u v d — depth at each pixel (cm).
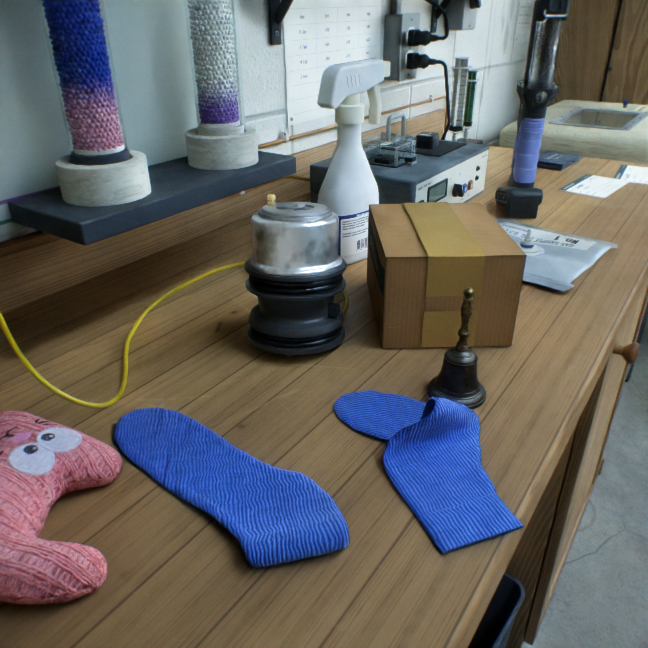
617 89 177.9
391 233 53.1
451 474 37.8
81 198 45.3
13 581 28.8
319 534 32.3
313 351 49.7
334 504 35.5
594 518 147.0
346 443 41.1
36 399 46.1
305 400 45.7
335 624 29.0
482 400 44.9
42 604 30.1
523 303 60.4
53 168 49.4
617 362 102.1
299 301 48.8
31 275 60.3
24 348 53.1
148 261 71.3
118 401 45.8
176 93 57.9
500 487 37.3
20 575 28.9
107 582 31.3
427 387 46.8
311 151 94.7
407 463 38.7
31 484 33.6
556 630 120.7
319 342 50.1
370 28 101.5
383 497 36.6
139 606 30.0
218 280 66.1
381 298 51.4
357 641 28.3
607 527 144.4
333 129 100.8
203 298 62.0
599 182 101.1
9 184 46.7
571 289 63.3
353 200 66.0
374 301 57.4
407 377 48.4
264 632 28.7
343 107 62.5
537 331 55.2
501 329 51.7
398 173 77.6
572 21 177.6
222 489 36.8
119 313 59.1
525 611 107.3
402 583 31.1
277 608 29.8
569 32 179.3
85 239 42.6
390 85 112.7
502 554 33.0
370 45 102.9
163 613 29.6
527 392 46.4
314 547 31.9
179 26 56.1
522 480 37.8
